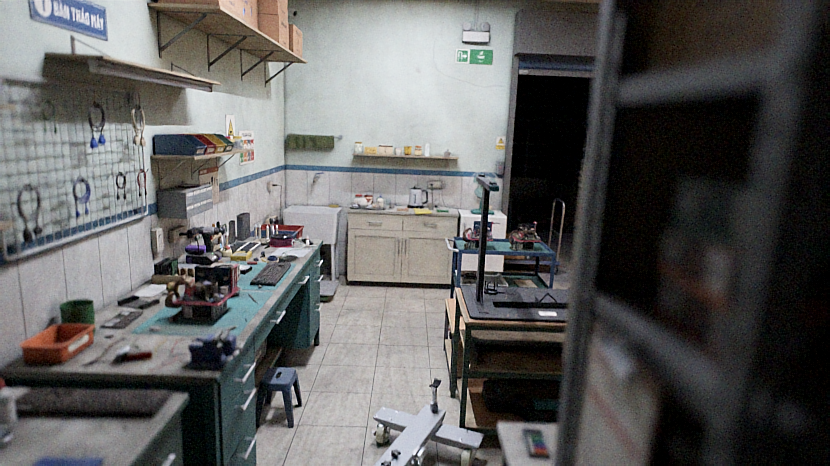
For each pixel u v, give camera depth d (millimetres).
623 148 905
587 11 5636
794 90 439
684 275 702
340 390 3503
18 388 1701
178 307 2481
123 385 1866
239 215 3880
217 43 3758
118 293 2575
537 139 12125
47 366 1857
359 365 3879
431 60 5726
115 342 2068
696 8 679
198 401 1922
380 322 4746
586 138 9899
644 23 864
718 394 529
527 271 6685
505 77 5768
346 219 6077
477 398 3200
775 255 464
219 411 1932
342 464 2741
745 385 490
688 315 697
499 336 3294
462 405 2866
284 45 4346
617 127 876
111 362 1906
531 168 12259
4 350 1850
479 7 5619
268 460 2749
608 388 758
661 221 932
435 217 5602
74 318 2068
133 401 1609
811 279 591
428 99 5810
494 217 5548
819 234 571
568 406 988
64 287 2164
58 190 2105
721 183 643
